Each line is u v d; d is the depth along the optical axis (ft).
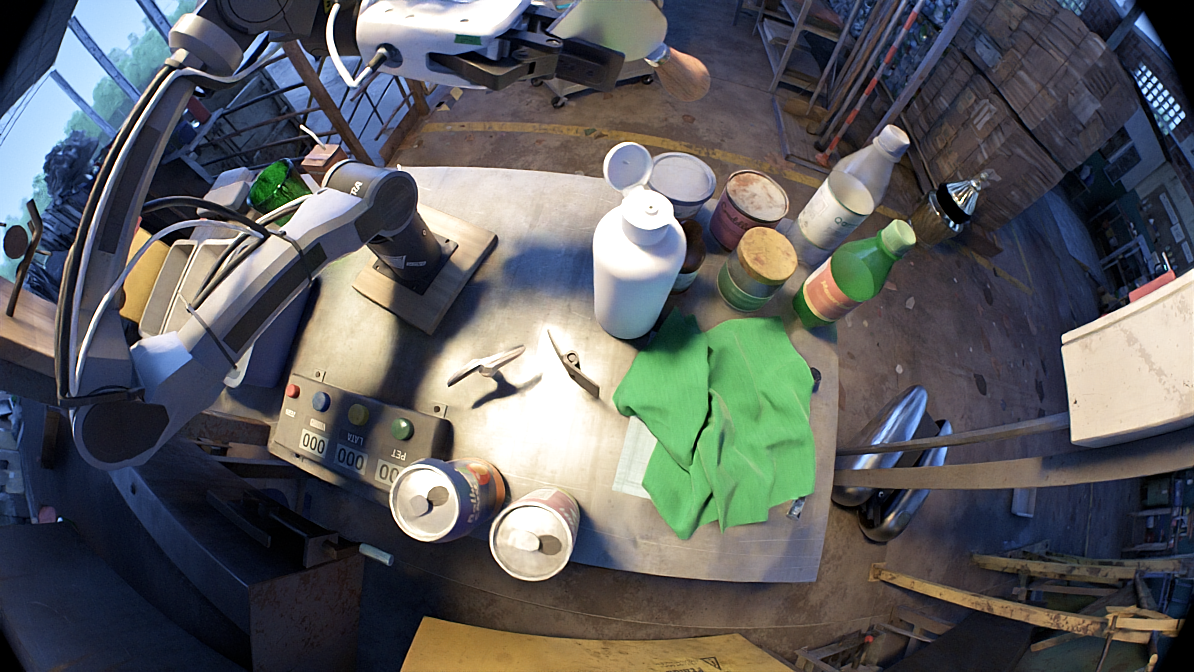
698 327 1.176
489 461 1.116
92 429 0.215
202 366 0.505
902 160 5.251
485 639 2.088
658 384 1.115
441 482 0.730
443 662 1.644
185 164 3.583
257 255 0.644
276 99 10.909
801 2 4.214
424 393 1.181
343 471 0.991
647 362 1.146
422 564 3.449
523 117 5.411
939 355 4.106
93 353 0.215
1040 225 5.369
